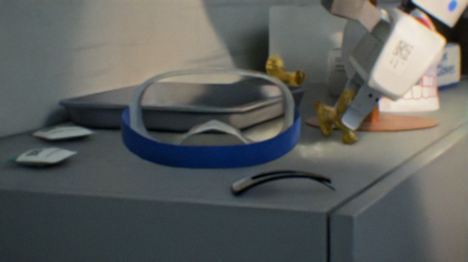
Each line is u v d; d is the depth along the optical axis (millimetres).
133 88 1429
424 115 1367
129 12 1466
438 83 1649
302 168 987
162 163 992
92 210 869
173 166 989
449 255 1151
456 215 1180
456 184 1172
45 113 1280
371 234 845
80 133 1157
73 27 1332
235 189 863
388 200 892
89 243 873
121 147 1116
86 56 1364
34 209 887
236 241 829
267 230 819
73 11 1330
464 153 1210
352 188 891
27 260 895
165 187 899
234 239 829
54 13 1290
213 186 902
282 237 816
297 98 1388
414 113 1388
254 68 1910
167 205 846
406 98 1401
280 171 881
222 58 1773
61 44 1307
